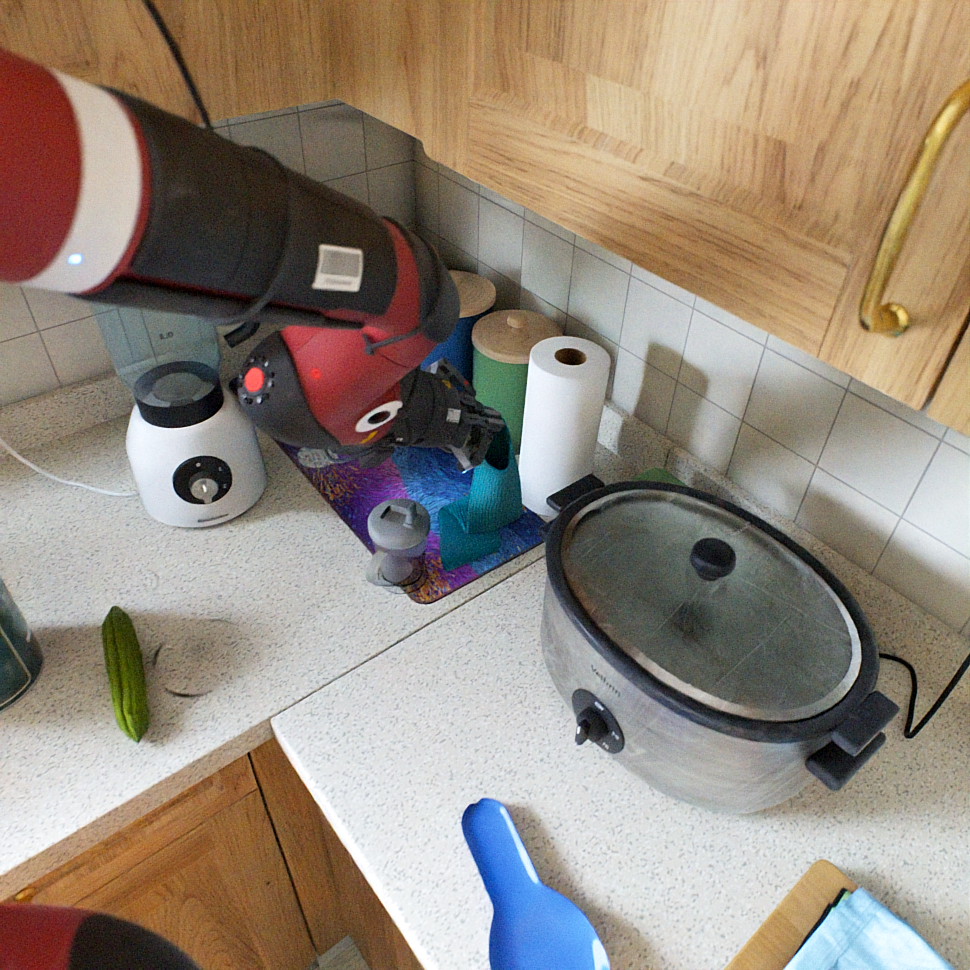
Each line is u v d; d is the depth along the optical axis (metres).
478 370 1.113
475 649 0.917
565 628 0.766
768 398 0.941
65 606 0.946
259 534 1.044
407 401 0.650
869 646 0.716
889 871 0.742
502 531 1.058
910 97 0.398
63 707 0.845
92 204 0.310
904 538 0.872
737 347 0.947
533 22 0.575
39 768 0.793
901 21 0.392
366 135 1.245
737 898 0.720
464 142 0.691
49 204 0.297
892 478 0.853
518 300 1.251
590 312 1.129
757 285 0.513
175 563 1.002
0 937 0.353
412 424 0.716
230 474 1.003
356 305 0.468
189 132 0.355
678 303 0.992
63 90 0.303
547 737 0.836
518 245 1.196
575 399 0.954
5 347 1.077
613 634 0.718
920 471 0.824
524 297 1.236
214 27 0.757
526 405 1.009
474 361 1.119
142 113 0.333
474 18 0.622
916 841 0.764
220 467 0.991
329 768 0.802
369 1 0.753
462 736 0.834
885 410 0.827
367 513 1.076
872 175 0.435
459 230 1.301
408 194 1.355
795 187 0.472
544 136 0.611
